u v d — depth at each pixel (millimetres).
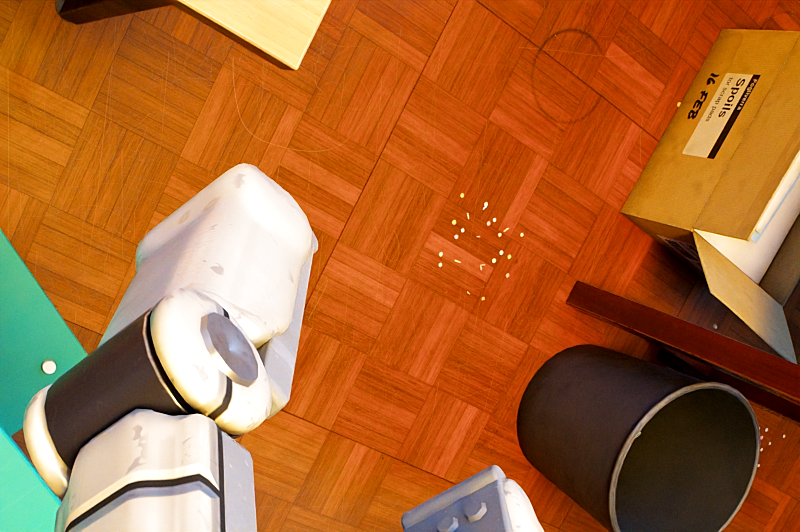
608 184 1485
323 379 1439
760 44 1366
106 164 1199
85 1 929
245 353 75
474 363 1526
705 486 1526
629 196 1504
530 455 1596
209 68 1196
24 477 605
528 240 1472
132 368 71
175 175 1237
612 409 1390
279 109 1251
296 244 98
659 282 1599
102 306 1271
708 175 1376
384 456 1534
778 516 1958
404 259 1408
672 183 1433
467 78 1328
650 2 1382
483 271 1465
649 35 1404
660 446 1615
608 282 1560
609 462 1363
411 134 1333
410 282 1427
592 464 1401
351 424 1488
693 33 1430
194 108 1210
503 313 1509
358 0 1228
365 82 1278
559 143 1424
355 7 1231
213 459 67
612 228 1521
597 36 1374
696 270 1598
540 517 1709
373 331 1437
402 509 1589
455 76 1321
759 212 1264
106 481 67
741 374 1213
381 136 1318
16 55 1106
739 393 1374
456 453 1584
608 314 1450
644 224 1497
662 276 1596
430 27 1279
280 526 1514
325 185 1318
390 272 1408
